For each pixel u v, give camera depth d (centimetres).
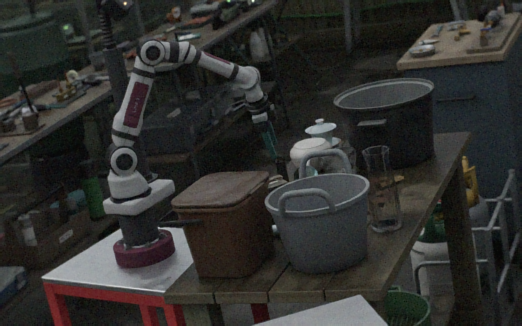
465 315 342.6
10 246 437.7
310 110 708.8
